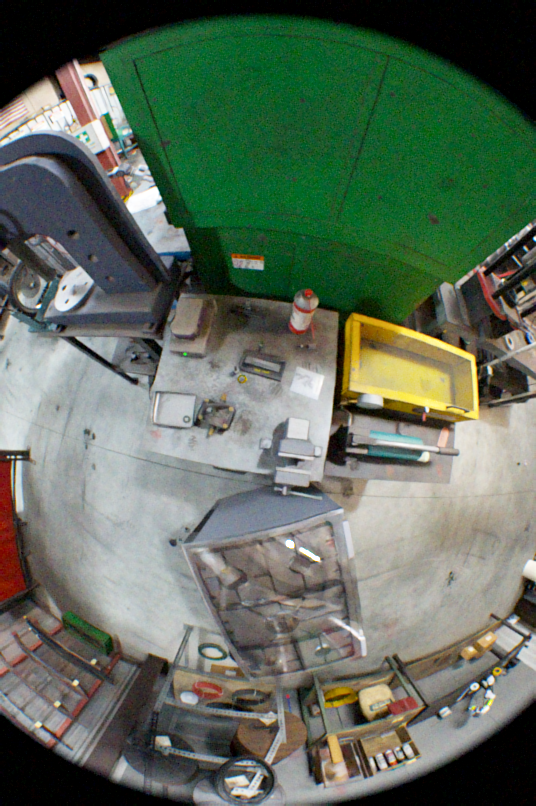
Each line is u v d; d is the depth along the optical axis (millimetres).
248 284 801
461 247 326
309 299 532
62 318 659
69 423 1584
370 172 246
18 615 837
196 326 621
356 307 813
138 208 854
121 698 631
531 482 1458
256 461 667
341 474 757
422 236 361
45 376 1647
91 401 1609
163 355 712
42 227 262
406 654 1218
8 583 854
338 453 760
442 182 189
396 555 1434
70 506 1484
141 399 1608
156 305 643
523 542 1338
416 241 386
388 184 259
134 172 650
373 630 1317
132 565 1427
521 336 745
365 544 1457
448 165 142
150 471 1537
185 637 1206
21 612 917
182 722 573
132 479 1528
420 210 289
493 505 1454
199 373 702
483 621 1178
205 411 640
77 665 710
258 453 670
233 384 697
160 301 661
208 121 169
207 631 1342
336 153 224
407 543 1446
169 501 1509
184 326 618
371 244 459
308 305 555
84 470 1531
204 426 680
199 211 433
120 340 1295
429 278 526
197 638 1325
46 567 1368
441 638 1216
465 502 1475
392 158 192
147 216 837
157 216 833
